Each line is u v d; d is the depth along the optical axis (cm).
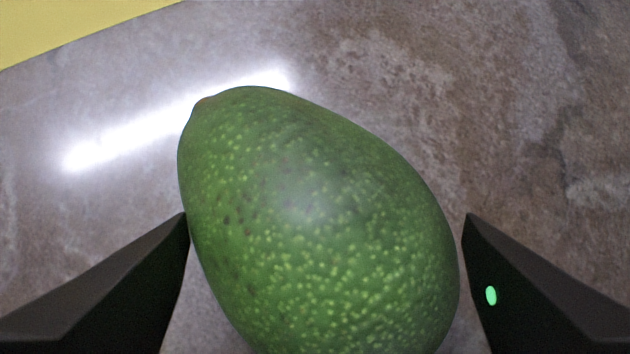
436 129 18.7
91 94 18.2
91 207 17.0
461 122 18.8
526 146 18.8
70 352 7.6
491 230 11.2
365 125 18.5
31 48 18.5
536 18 20.6
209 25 19.3
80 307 8.1
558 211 18.1
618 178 18.7
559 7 20.9
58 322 7.6
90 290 8.7
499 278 10.2
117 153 17.6
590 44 20.4
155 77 18.5
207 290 16.5
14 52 18.4
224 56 18.9
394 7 20.1
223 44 19.1
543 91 19.5
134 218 17.0
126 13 19.2
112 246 16.6
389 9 20.1
